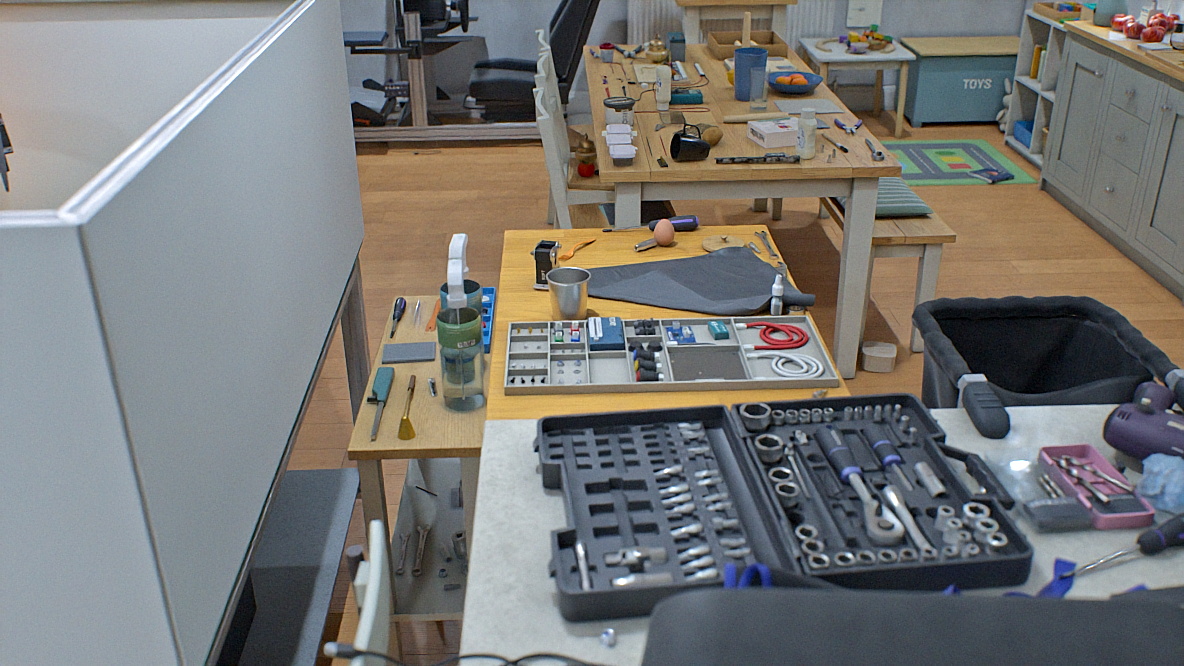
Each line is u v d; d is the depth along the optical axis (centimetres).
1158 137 424.4
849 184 334.1
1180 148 411.0
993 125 634.3
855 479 140.1
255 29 226.5
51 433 105.2
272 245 163.1
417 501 229.0
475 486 185.8
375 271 447.7
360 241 241.7
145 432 109.5
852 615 90.2
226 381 137.6
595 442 151.0
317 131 198.6
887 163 326.1
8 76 228.3
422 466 241.0
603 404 166.0
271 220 163.0
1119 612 89.4
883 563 124.1
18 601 113.8
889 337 389.4
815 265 449.2
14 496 108.1
